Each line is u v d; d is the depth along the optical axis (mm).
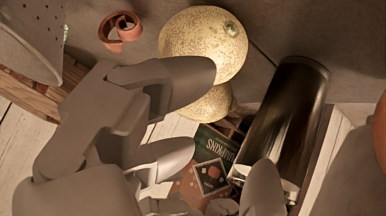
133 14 356
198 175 3058
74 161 91
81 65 655
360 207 333
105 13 389
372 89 293
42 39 299
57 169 88
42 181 87
